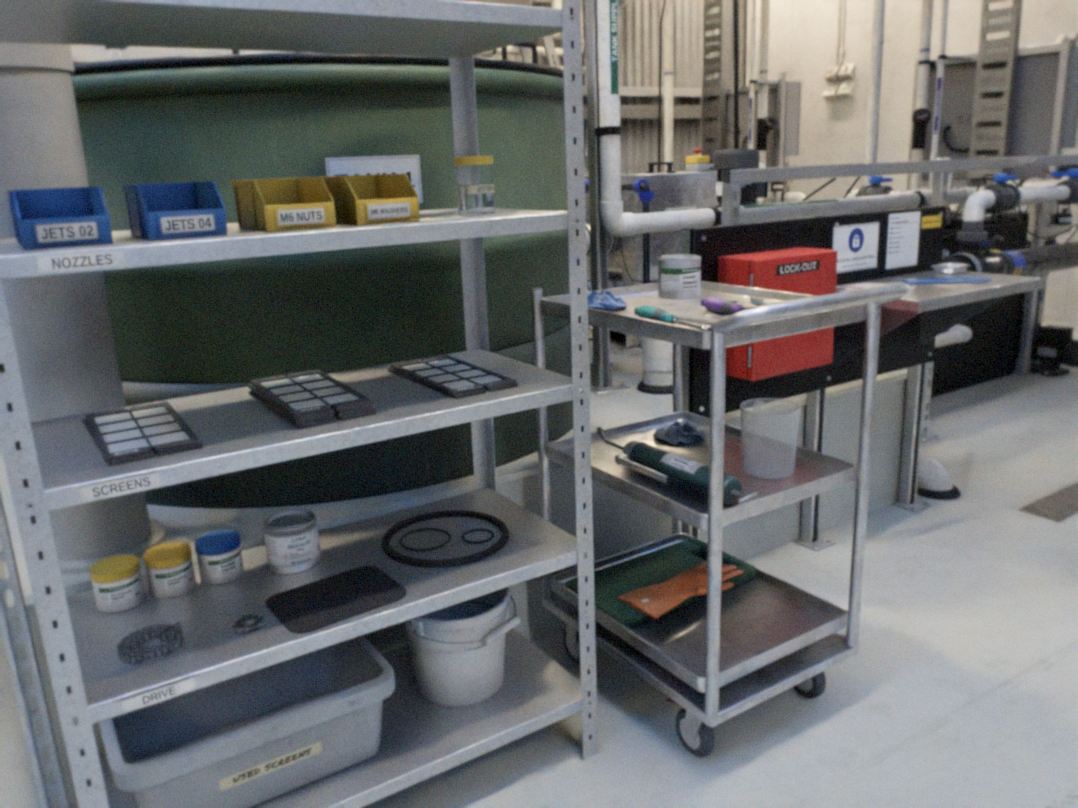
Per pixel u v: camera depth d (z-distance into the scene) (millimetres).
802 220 2314
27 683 1552
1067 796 1579
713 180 3381
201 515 1874
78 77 1705
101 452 1213
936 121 4757
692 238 2121
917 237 2604
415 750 1564
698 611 1892
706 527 1529
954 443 3514
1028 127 4621
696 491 1611
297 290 1814
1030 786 1608
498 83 1907
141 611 1445
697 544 2147
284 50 1510
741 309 1672
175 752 1318
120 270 1812
